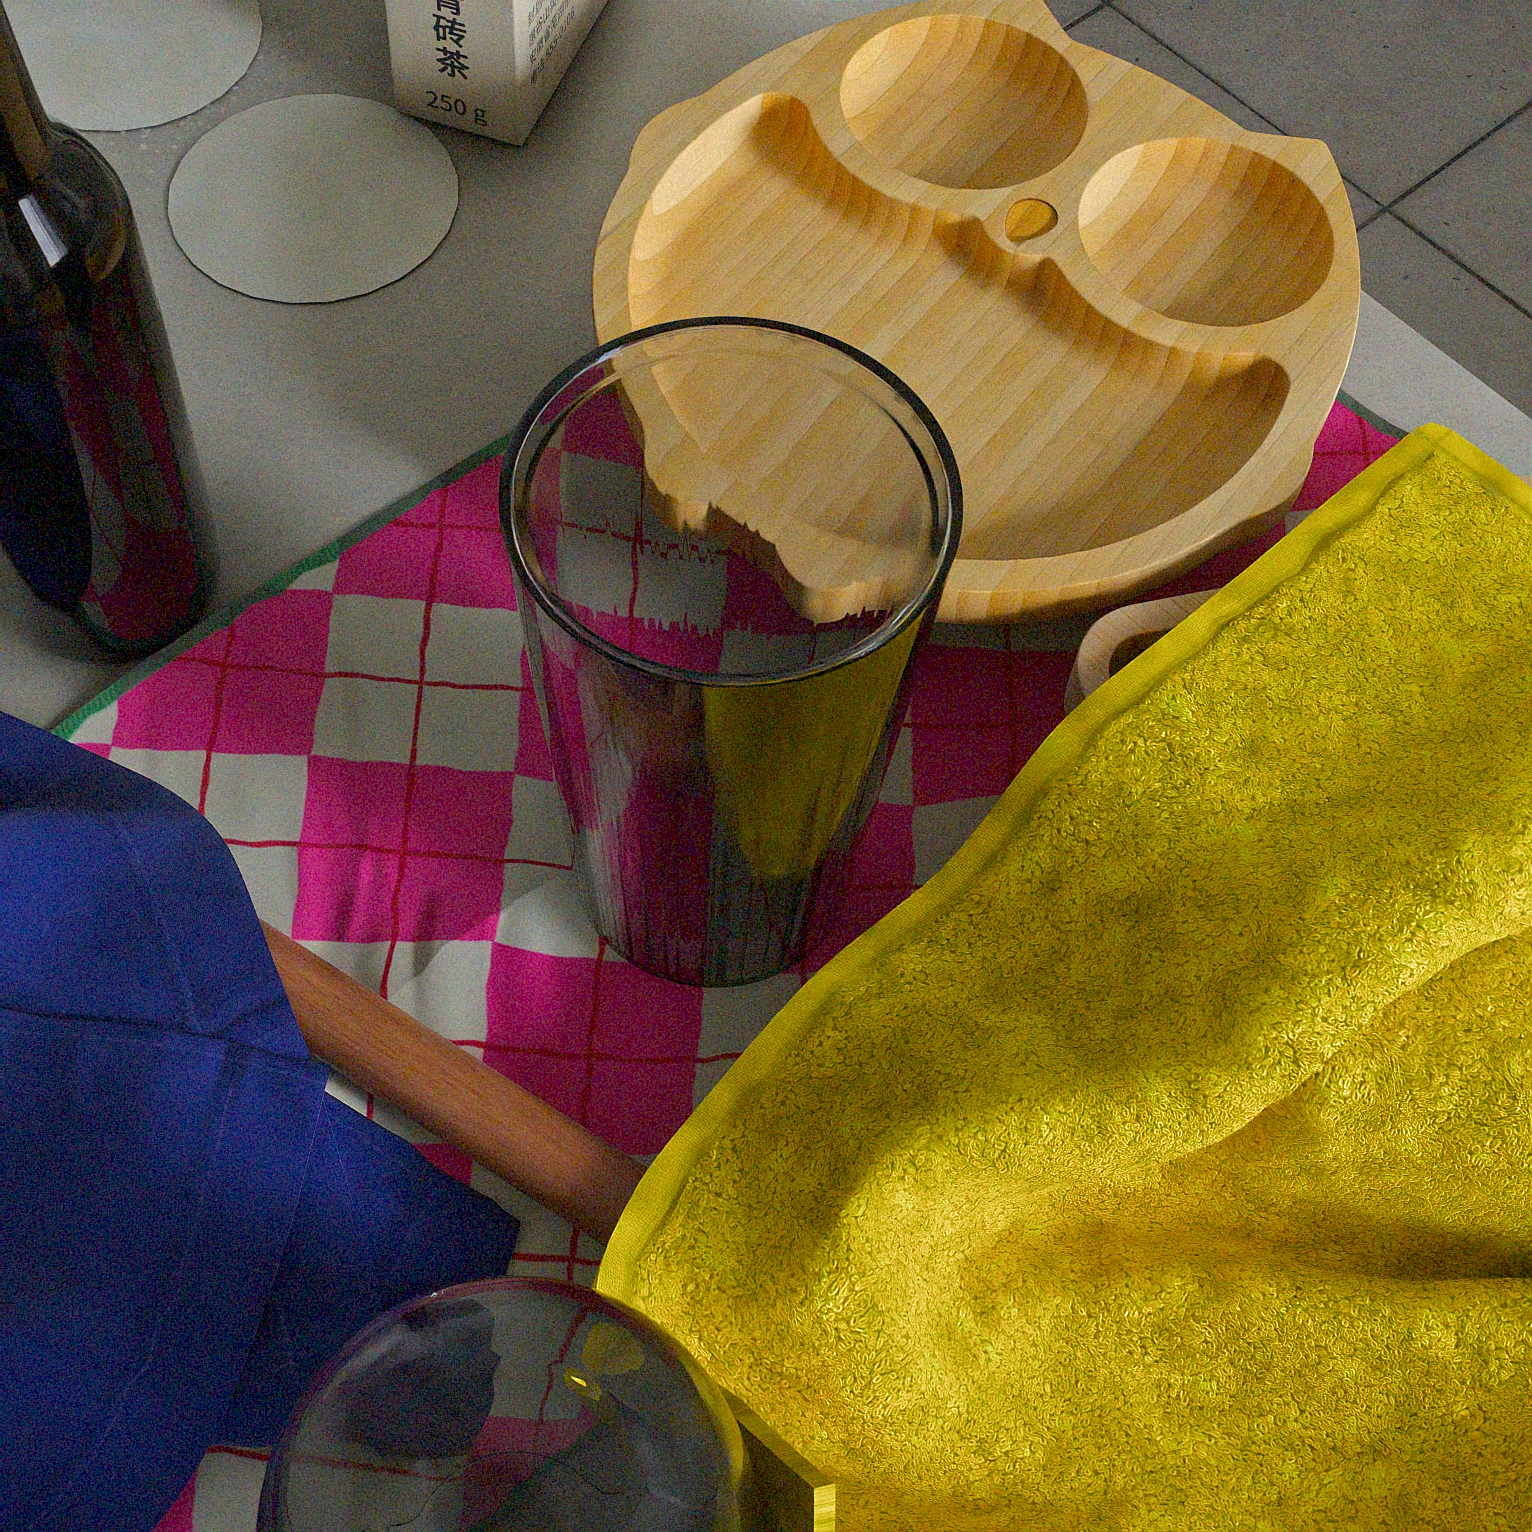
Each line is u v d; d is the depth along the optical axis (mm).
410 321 629
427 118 664
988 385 573
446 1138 494
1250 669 511
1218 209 607
